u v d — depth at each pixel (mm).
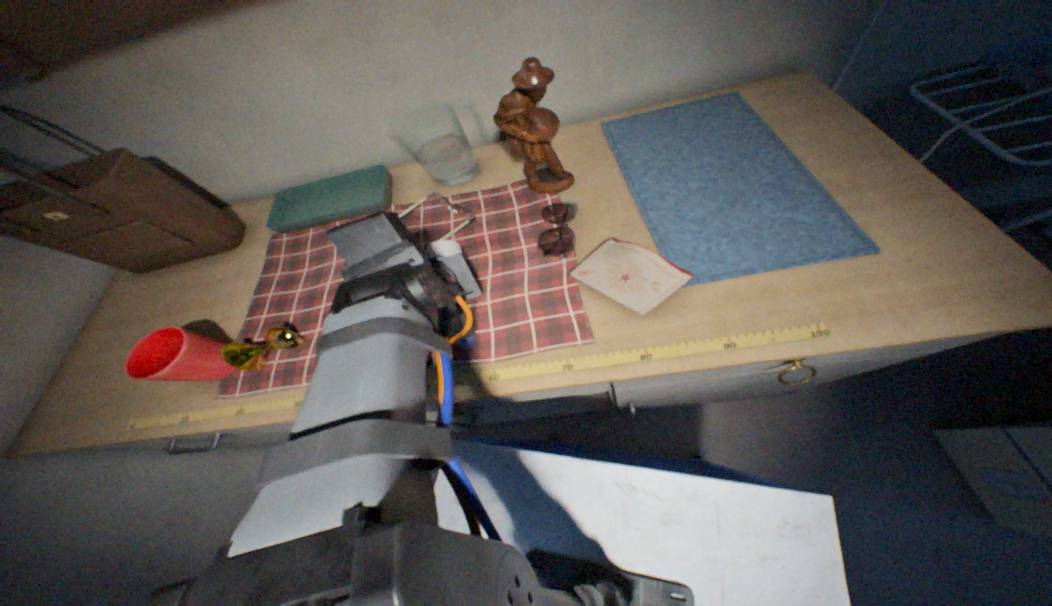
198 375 545
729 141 615
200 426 552
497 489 488
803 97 637
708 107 671
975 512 929
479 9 545
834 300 444
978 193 1158
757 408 1159
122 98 618
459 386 493
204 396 581
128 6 501
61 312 723
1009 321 393
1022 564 866
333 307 248
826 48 655
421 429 165
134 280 791
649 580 398
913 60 694
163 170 767
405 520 110
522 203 651
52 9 496
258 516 126
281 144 734
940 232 459
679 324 471
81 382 660
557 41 599
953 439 972
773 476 1059
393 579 96
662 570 407
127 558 716
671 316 479
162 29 530
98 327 733
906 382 1108
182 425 560
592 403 1203
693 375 545
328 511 119
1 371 631
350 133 726
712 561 402
